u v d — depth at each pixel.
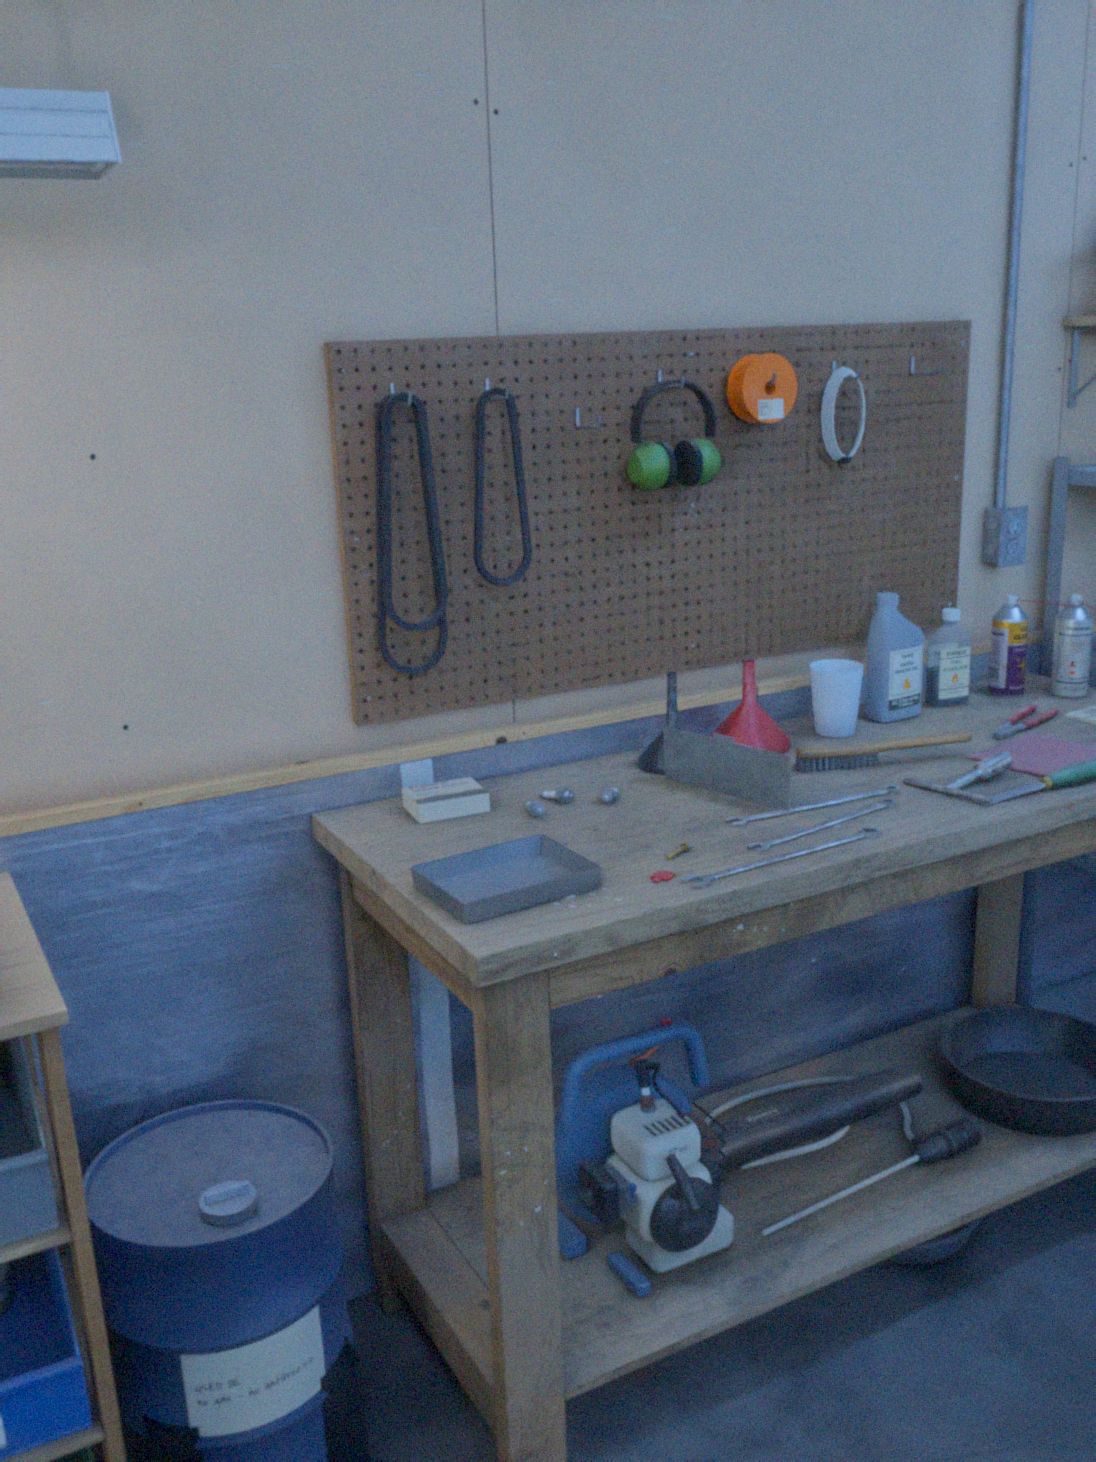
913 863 1.840
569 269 2.054
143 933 1.946
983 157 2.384
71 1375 1.575
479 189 1.957
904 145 2.297
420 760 2.096
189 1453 1.784
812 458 2.329
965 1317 2.189
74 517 1.796
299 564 1.960
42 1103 1.804
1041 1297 2.227
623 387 2.120
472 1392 1.913
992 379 2.517
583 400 2.091
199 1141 1.943
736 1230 2.142
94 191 1.715
